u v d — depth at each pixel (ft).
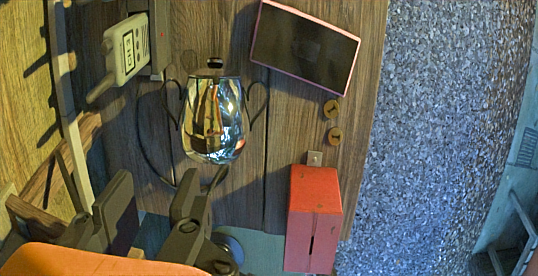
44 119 1.040
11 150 0.795
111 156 1.624
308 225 1.287
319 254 1.357
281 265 2.785
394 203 4.859
